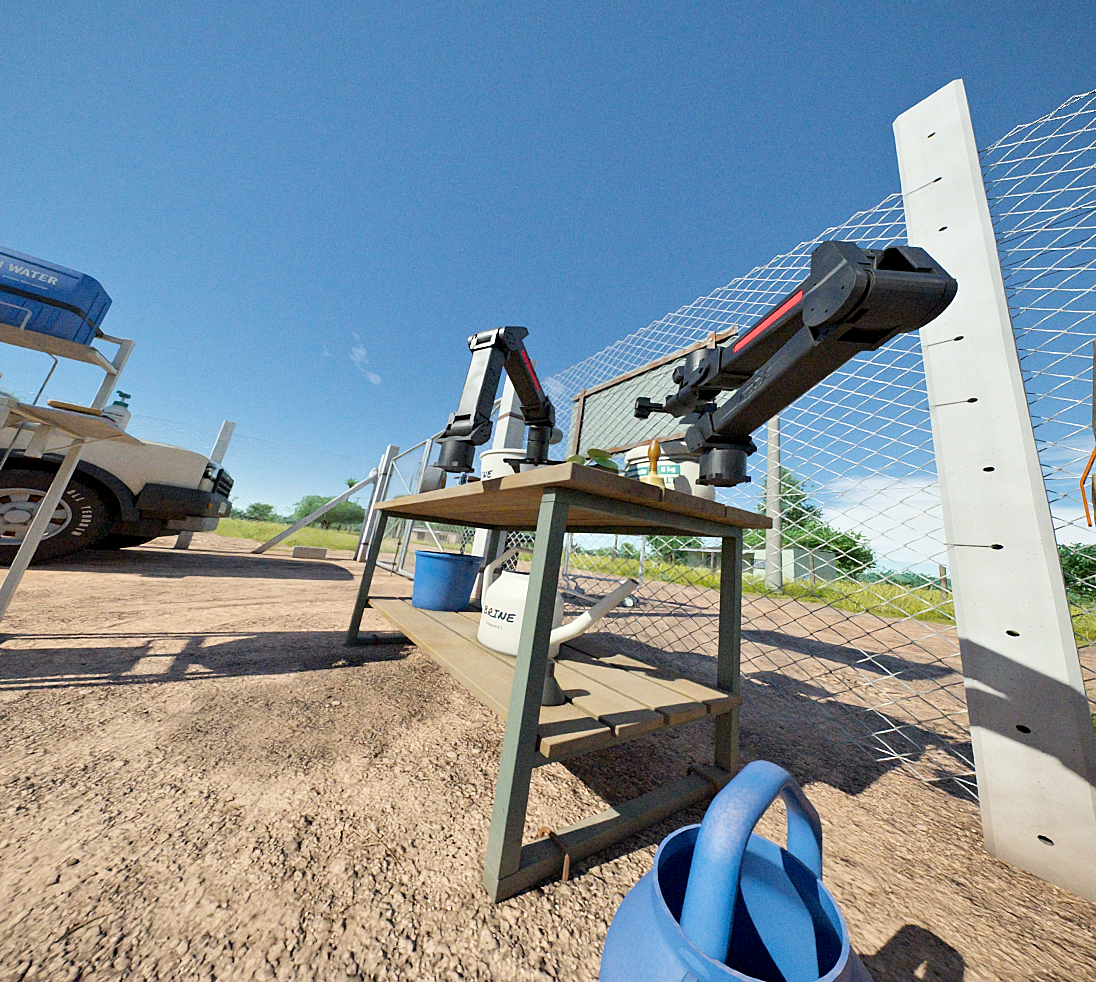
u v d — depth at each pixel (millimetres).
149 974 323
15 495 2242
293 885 417
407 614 1145
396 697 929
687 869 342
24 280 1051
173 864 427
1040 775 564
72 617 1310
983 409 715
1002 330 723
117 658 993
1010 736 594
